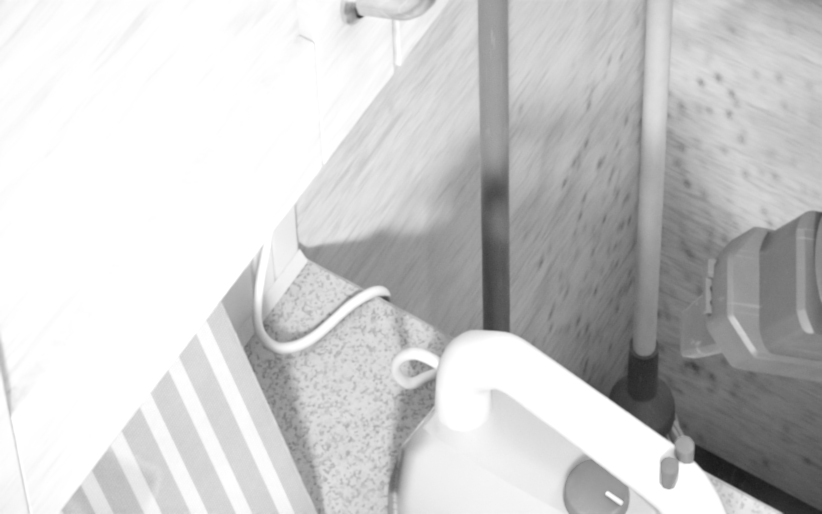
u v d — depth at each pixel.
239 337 1.525
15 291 0.725
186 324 0.819
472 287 1.915
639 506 1.324
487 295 1.766
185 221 0.795
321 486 1.449
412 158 1.720
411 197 1.741
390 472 1.455
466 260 1.884
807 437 2.299
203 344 1.310
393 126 1.671
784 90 2.061
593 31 1.987
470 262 1.893
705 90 2.119
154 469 1.282
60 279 0.747
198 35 0.779
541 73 1.906
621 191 2.192
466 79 1.767
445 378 1.347
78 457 0.778
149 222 0.786
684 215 2.227
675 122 2.165
